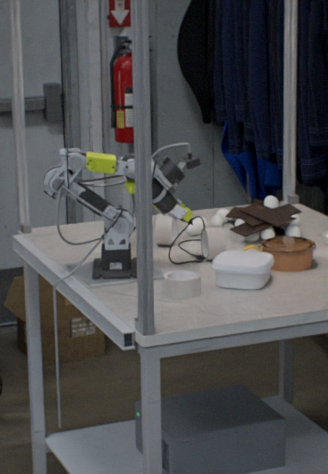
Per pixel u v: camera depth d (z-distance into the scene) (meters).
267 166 5.496
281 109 4.798
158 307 3.149
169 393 5.058
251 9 4.890
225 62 5.140
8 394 5.073
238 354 5.481
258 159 5.052
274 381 5.167
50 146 5.744
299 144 4.700
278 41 4.737
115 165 3.346
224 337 3.035
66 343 5.395
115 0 5.457
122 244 3.394
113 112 5.461
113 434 4.104
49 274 3.528
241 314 3.086
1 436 4.673
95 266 3.450
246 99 5.040
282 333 3.093
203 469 3.748
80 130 5.708
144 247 2.891
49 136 5.732
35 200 5.778
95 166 3.338
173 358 5.446
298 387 5.099
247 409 3.885
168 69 5.491
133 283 3.351
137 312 3.113
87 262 3.523
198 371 5.290
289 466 3.852
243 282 3.271
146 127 2.825
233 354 5.482
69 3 5.551
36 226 5.809
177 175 3.379
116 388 5.118
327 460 3.889
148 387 2.990
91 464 3.887
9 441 4.628
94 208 3.345
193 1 5.350
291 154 4.192
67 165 3.321
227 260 3.297
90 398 5.019
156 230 3.669
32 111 5.676
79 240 3.789
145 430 3.028
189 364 5.372
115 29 5.519
